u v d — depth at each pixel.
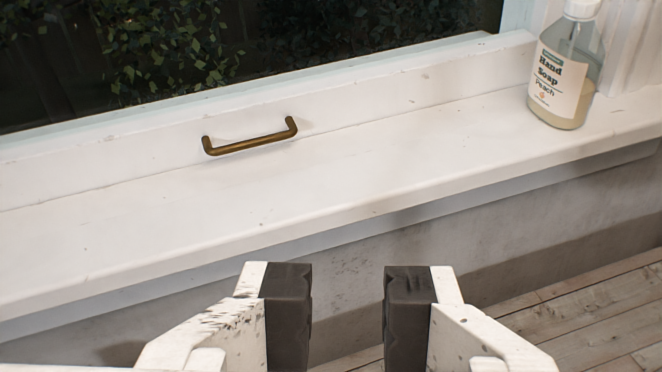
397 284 0.114
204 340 0.096
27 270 0.500
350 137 0.618
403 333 0.111
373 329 0.830
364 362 0.627
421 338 0.111
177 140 0.575
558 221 0.806
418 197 0.562
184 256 0.511
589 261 0.908
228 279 0.661
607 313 0.656
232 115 0.577
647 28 0.594
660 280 0.686
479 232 0.762
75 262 0.503
